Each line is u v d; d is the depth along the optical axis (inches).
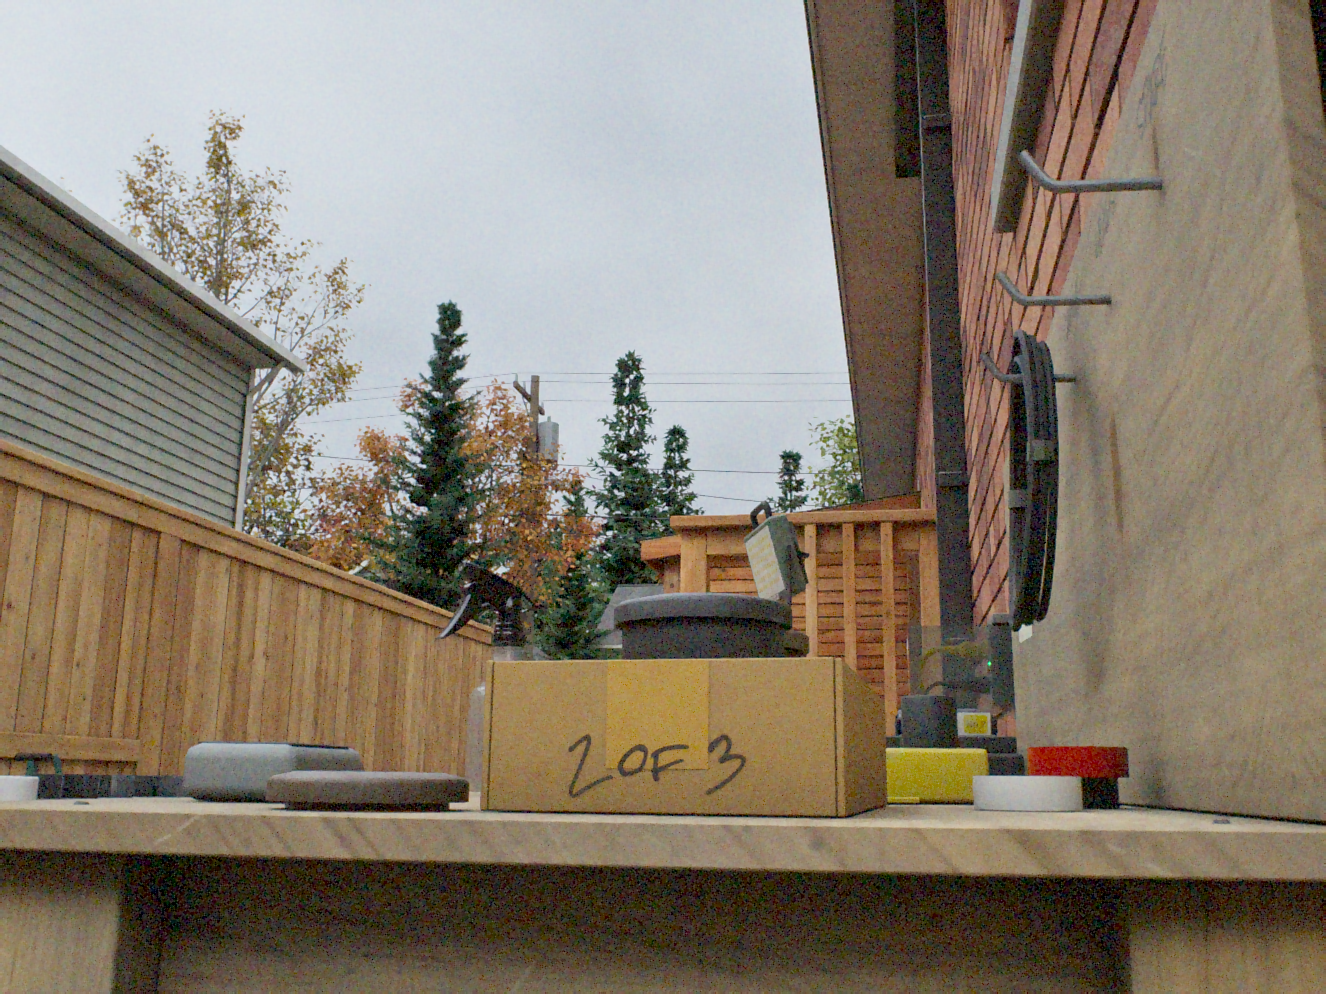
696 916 20.98
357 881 22.19
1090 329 38.31
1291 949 17.87
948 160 128.77
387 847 19.44
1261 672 21.47
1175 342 27.15
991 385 90.14
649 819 19.40
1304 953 17.83
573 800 21.91
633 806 21.64
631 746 21.87
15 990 21.32
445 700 342.38
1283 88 19.53
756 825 18.49
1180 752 27.80
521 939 21.43
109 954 21.18
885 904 20.47
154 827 20.23
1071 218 50.36
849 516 157.77
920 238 218.57
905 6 147.65
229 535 230.65
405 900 21.95
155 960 22.33
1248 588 22.13
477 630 368.64
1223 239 23.04
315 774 21.55
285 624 253.22
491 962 21.43
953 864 17.85
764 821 19.03
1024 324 67.39
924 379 242.06
